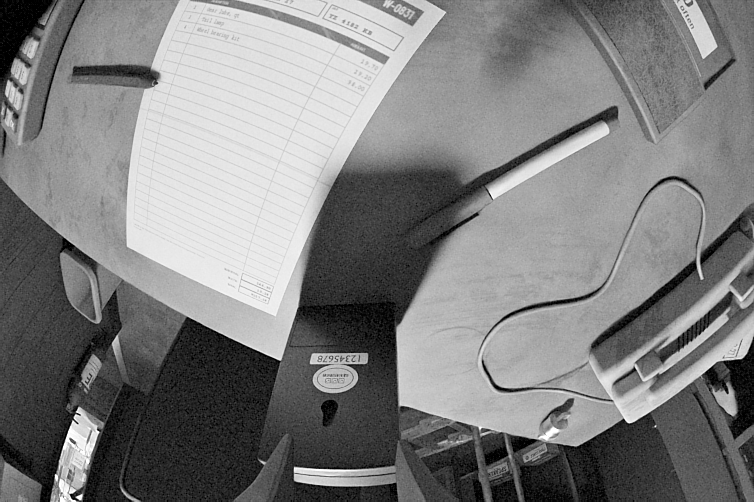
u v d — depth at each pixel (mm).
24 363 293
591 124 126
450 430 1995
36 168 68
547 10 85
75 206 111
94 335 845
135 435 267
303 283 186
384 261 180
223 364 439
